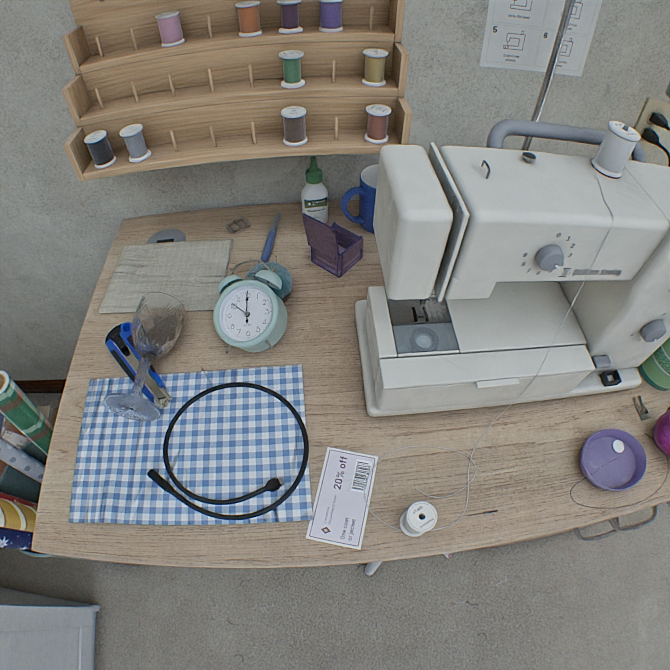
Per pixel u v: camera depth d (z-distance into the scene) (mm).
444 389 423
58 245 776
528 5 446
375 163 690
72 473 440
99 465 446
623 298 366
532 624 900
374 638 908
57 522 404
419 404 451
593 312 422
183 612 938
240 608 953
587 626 876
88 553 386
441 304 468
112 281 614
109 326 570
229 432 477
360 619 939
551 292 480
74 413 487
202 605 953
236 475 446
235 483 441
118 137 493
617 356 448
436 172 324
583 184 304
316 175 604
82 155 478
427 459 458
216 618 934
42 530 396
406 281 330
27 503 734
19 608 599
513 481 438
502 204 281
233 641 900
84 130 474
